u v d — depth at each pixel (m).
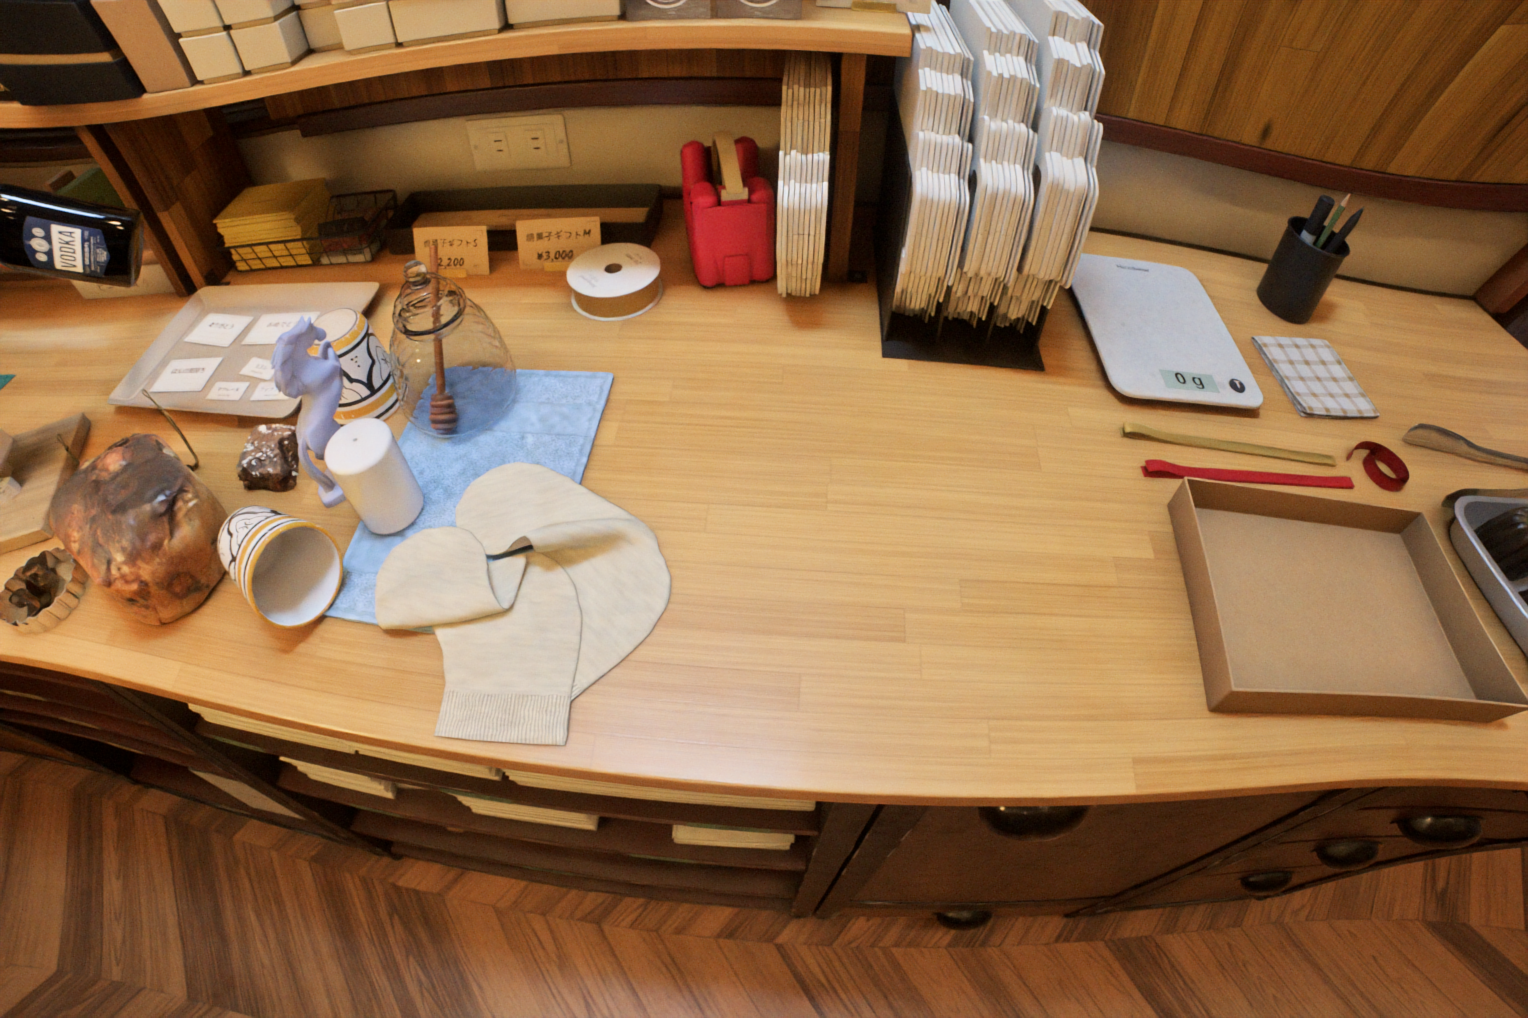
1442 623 0.462
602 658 0.476
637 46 0.482
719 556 0.525
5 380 0.690
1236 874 0.827
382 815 1.007
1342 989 0.957
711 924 1.110
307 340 0.485
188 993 0.981
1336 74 0.561
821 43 0.471
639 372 0.641
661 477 0.569
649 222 0.735
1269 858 0.746
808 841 0.790
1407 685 0.435
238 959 1.022
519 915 1.113
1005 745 0.436
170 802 1.187
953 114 0.497
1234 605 0.486
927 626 0.489
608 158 0.790
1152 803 0.522
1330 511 0.515
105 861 1.106
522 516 0.540
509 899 1.129
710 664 0.475
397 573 0.511
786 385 0.628
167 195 0.659
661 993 1.040
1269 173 0.654
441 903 1.118
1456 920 1.009
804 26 0.462
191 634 0.484
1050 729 0.441
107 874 1.092
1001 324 0.670
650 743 0.444
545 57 0.663
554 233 0.720
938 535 0.533
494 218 0.788
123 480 0.457
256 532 0.447
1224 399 0.595
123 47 0.469
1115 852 0.669
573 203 0.801
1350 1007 0.942
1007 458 0.577
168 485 0.458
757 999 1.034
